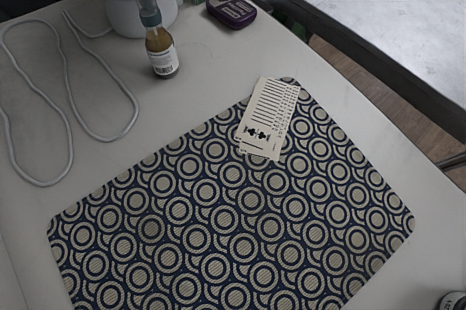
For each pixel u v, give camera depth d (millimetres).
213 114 321
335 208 275
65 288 232
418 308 237
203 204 272
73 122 310
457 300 226
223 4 384
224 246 255
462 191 292
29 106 318
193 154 294
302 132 312
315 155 300
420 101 363
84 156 291
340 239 261
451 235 269
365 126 324
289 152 300
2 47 354
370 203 278
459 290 245
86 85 335
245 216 268
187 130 311
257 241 258
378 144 314
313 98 334
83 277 234
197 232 259
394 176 297
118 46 367
